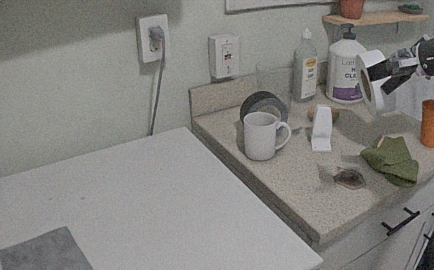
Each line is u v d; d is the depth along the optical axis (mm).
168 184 819
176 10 986
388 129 1012
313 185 807
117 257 624
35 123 918
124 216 725
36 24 818
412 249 1103
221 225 696
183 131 1035
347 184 798
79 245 648
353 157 895
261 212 723
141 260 618
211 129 1059
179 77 1075
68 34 871
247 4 1059
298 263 597
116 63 967
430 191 945
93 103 980
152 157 921
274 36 1174
